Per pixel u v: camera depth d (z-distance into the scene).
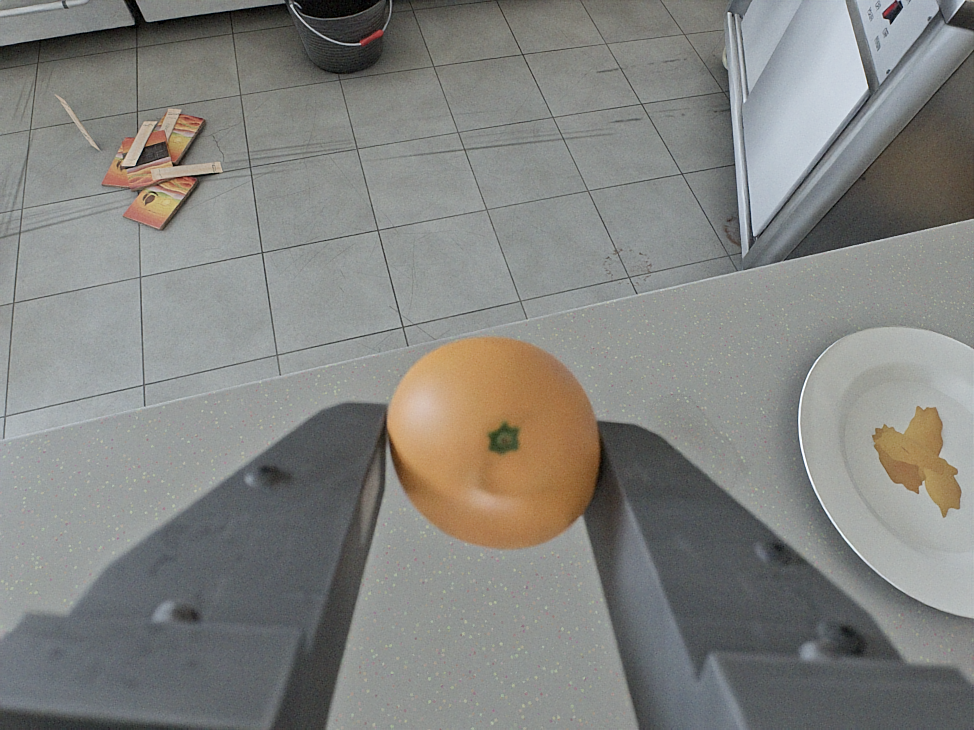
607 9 2.157
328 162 1.725
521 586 0.379
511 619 0.369
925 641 0.377
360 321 1.491
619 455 0.123
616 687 0.355
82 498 0.385
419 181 1.714
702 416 0.441
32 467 0.392
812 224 1.281
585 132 1.851
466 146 1.789
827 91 1.206
